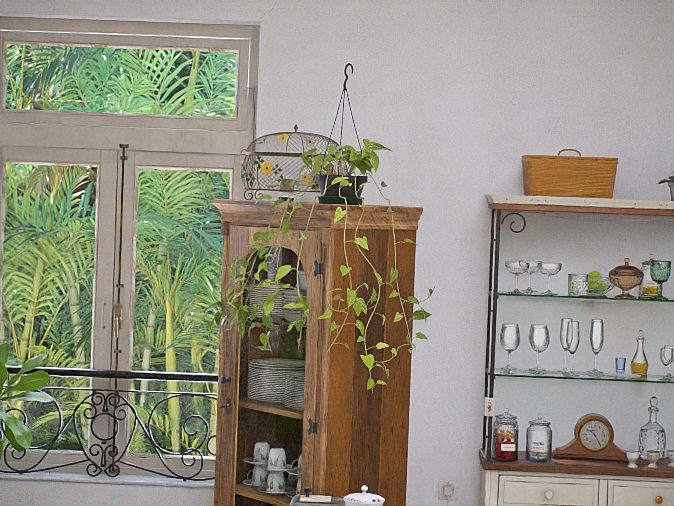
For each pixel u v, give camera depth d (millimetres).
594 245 7028
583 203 6641
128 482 7114
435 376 7069
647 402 7043
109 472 7256
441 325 7060
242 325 6392
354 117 7042
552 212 6814
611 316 7036
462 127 7029
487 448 6713
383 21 7024
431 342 7064
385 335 6420
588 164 7017
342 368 6298
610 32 6996
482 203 7037
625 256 7025
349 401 6327
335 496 6309
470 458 7076
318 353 6282
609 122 7008
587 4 6995
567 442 7060
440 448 7078
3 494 7145
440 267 7052
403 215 6419
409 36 7023
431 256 7052
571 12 6998
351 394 6331
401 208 6391
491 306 6698
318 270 6271
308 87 7044
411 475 7086
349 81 7038
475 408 7068
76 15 7070
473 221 7041
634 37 6993
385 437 6445
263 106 7053
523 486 6703
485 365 7060
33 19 7202
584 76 7005
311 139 6646
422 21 7019
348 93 7039
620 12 6991
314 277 6300
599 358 7044
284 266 6199
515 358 7055
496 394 7063
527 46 7009
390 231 6407
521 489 6703
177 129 7199
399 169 7043
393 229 6300
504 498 6707
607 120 7008
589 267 7032
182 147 7200
